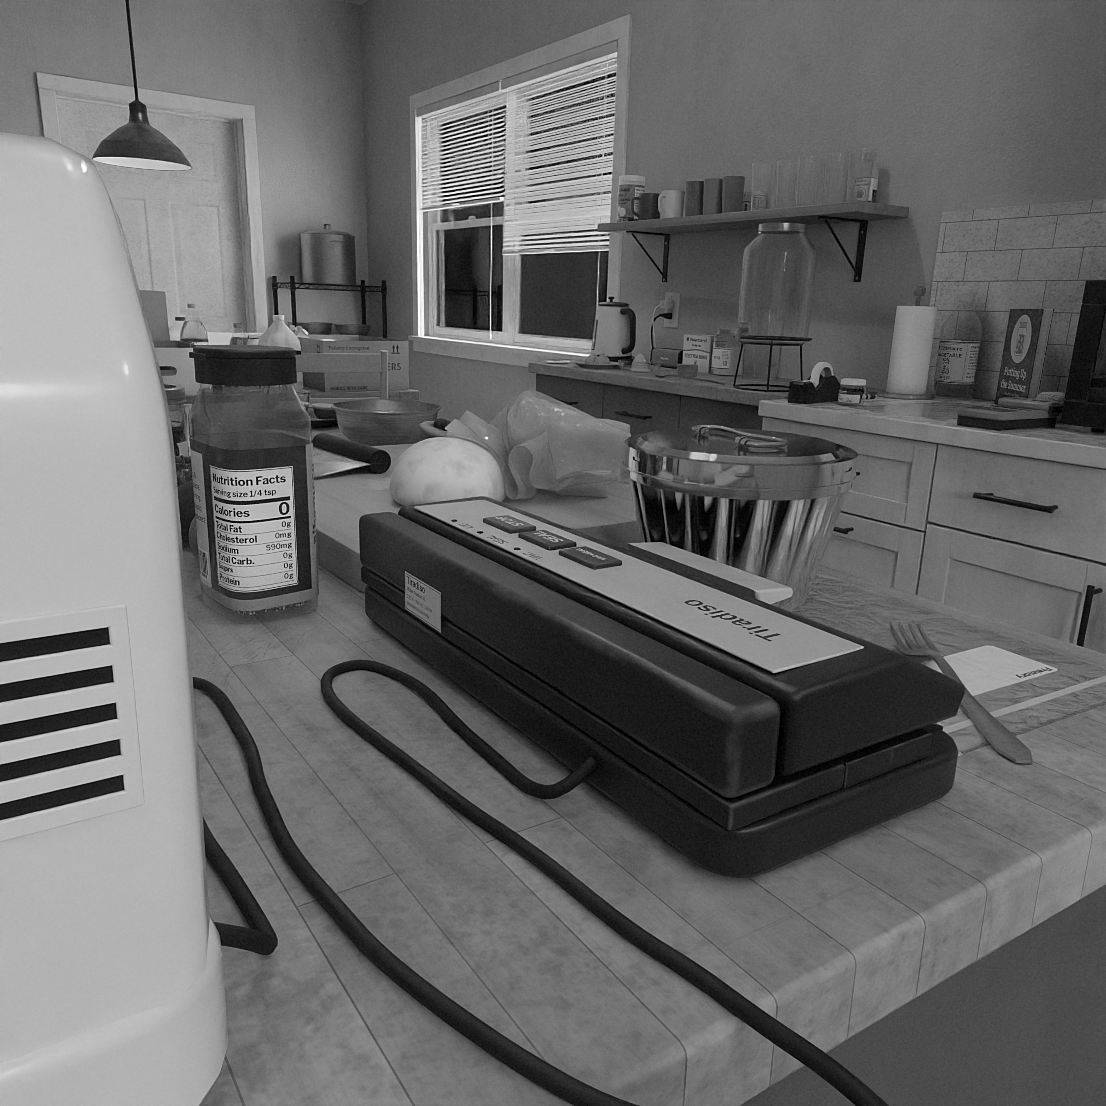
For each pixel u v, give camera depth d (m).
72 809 0.210
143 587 0.209
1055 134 2.277
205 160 5.270
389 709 0.516
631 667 0.392
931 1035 0.444
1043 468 1.759
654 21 3.391
